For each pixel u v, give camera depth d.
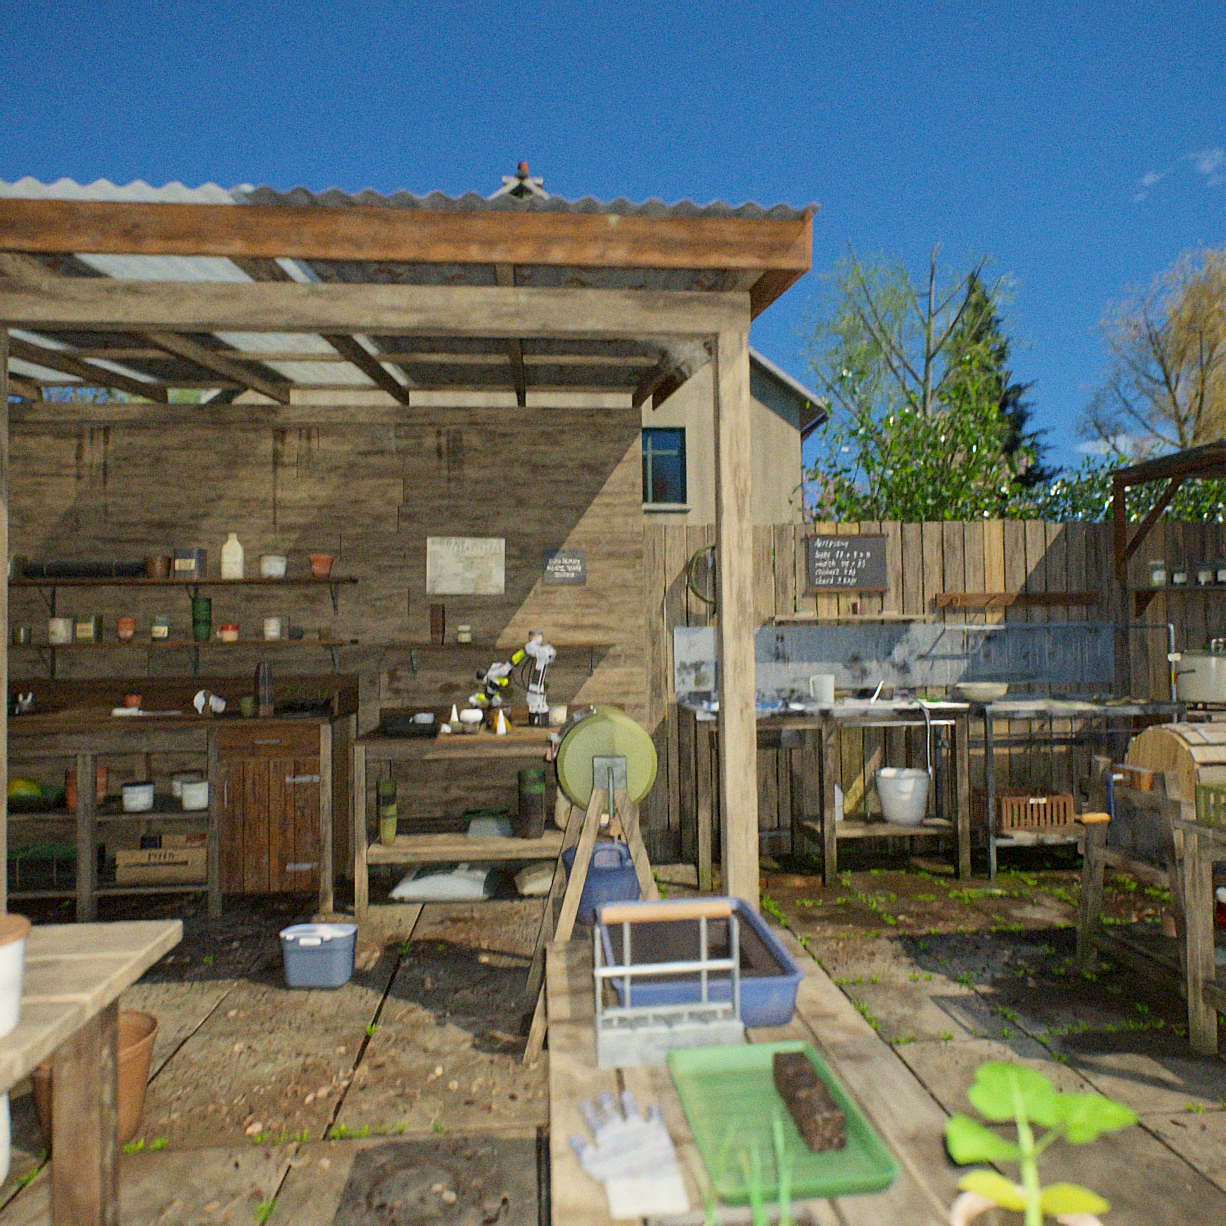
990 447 6.760
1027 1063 2.385
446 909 3.807
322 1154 2.009
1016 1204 0.699
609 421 4.533
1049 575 4.869
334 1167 1.959
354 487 4.444
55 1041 1.033
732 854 2.195
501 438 4.519
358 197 1.870
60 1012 1.066
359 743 3.728
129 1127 2.063
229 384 4.331
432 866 4.137
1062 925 3.481
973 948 3.254
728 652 2.208
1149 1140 2.018
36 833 4.258
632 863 2.606
